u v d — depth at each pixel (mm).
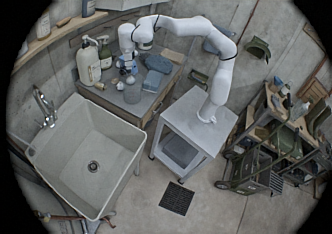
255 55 1284
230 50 603
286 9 759
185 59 1264
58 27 459
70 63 757
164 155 1446
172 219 1274
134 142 941
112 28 954
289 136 1387
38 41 379
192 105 1095
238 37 1239
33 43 367
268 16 923
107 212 695
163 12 1336
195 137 943
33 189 390
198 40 1451
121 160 995
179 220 1279
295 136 687
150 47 1231
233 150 1797
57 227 383
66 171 825
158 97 973
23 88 460
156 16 558
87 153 952
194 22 531
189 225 1261
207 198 1475
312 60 934
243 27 1138
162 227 1203
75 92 858
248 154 1535
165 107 1849
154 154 1443
